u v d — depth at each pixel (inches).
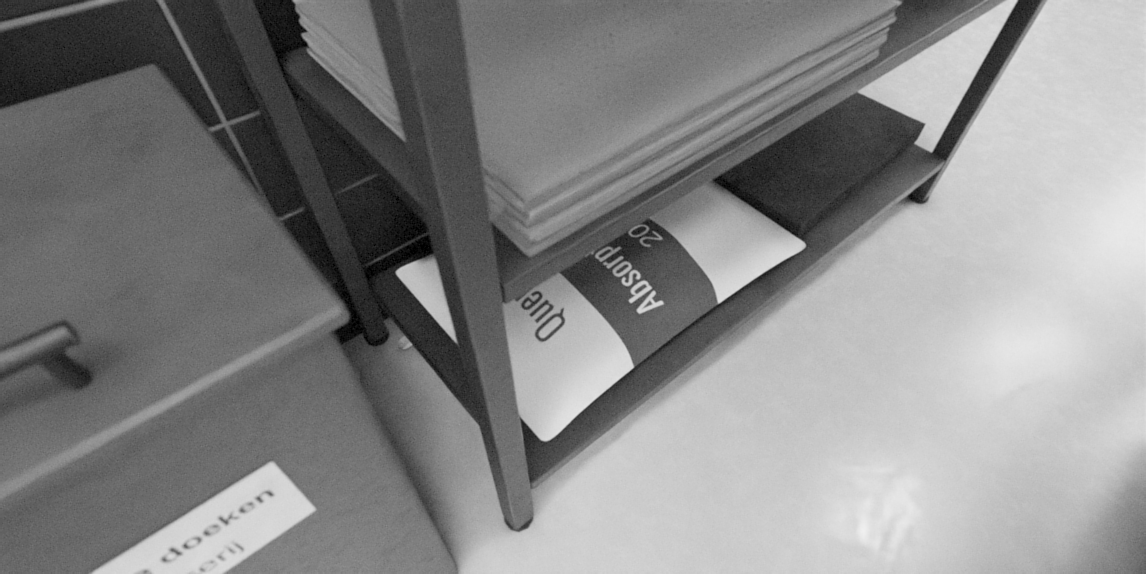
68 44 21.97
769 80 22.40
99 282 14.25
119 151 17.31
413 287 36.39
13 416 12.05
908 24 29.56
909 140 46.70
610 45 22.72
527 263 19.02
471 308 17.88
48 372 12.69
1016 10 38.96
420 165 14.25
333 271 36.37
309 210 31.39
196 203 16.02
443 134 13.31
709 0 25.25
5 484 11.21
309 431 16.51
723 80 21.37
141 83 19.50
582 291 33.72
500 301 18.65
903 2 31.04
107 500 13.40
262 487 16.56
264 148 29.00
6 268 14.46
